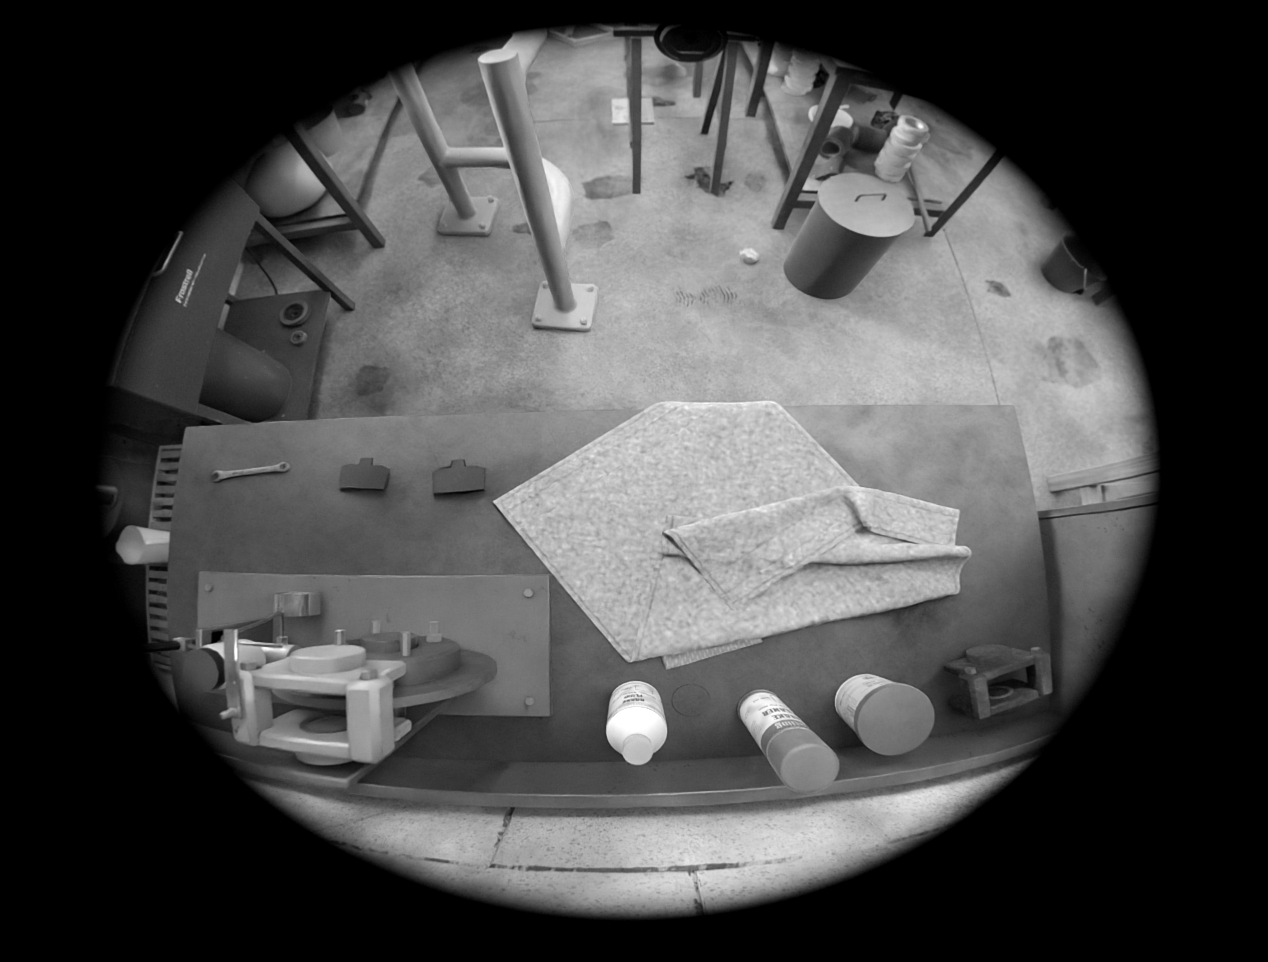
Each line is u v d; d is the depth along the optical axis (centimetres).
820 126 129.7
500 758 62.4
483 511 70.7
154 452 143.6
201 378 103.4
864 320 175.0
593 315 172.9
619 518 69.8
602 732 63.3
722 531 66.9
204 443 73.5
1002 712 57.2
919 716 54.7
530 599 66.5
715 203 188.2
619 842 47.5
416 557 69.1
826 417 73.9
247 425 74.2
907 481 71.4
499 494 71.3
